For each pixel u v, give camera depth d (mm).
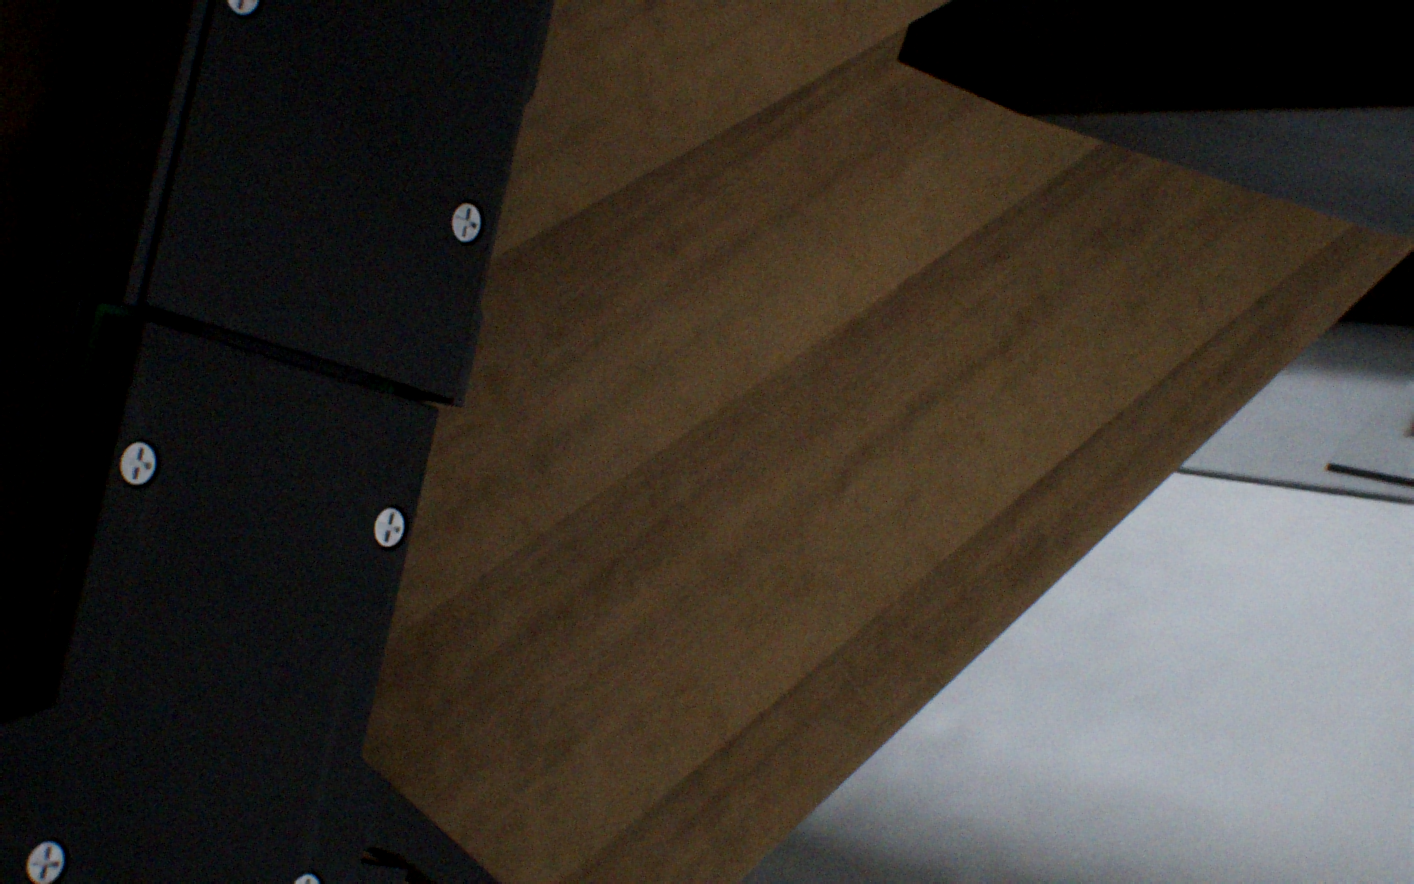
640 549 224
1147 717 517
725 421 230
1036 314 262
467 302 186
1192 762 500
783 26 231
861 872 497
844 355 241
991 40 97
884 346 245
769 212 232
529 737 217
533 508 215
